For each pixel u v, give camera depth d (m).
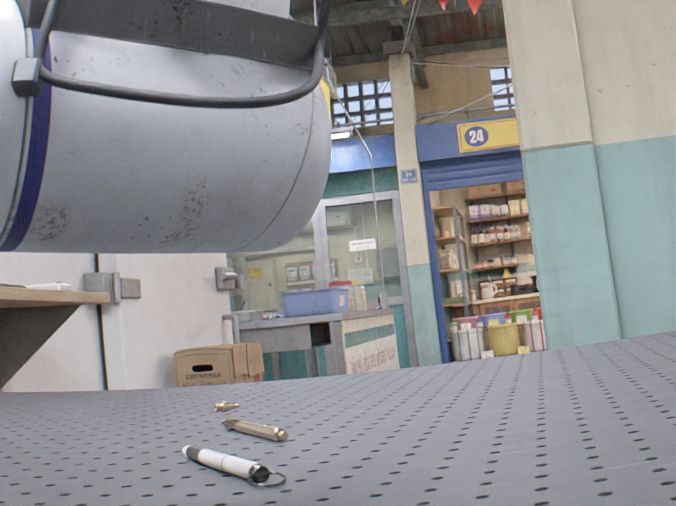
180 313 2.612
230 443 0.518
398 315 7.868
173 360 2.365
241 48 0.324
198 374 2.364
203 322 2.808
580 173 2.282
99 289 2.112
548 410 0.549
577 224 2.242
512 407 0.587
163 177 0.290
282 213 0.342
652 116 2.398
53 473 0.399
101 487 0.364
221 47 0.316
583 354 0.979
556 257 2.211
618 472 0.334
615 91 2.409
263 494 0.350
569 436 0.438
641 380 0.644
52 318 1.637
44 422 0.656
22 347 1.608
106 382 2.117
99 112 0.268
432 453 0.432
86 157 0.264
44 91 0.252
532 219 2.237
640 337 1.124
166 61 0.301
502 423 0.516
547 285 2.188
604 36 2.452
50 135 0.252
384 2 7.293
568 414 0.519
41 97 0.251
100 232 0.280
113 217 0.280
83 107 0.263
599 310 2.182
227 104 0.267
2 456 0.451
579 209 2.254
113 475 0.399
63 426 0.627
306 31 0.355
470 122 7.813
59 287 1.552
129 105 0.279
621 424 0.454
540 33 2.384
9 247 0.260
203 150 0.303
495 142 7.769
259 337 4.120
